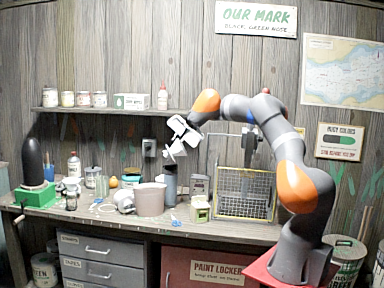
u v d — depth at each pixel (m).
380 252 1.819
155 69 2.162
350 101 1.925
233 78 2.066
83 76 2.287
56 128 2.455
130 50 2.160
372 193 2.052
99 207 1.975
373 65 1.817
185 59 2.100
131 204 1.886
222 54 2.037
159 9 2.036
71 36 2.219
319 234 1.224
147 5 2.044
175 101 2.196
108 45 2.182
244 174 1.826
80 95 2.181
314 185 1.155
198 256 1.812
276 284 1.258
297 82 1.979
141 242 1.871
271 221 1.798
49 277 2.187
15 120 2.519
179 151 1.786
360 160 2.016
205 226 1.769
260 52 1.978
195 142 1.822
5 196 2.088
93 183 2.230
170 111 2.067
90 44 2.207
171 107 2.214
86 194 2.163
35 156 1.893
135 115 2.287
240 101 1.549
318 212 1.215
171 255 1.848
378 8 1.702
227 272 1.801
